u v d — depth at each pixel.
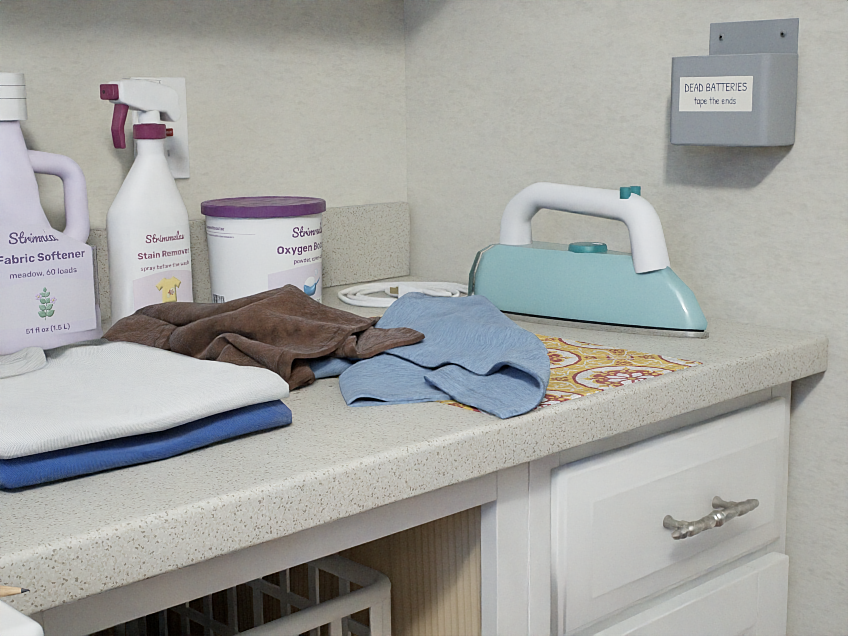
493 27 1.553
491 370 1.023
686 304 1.252
